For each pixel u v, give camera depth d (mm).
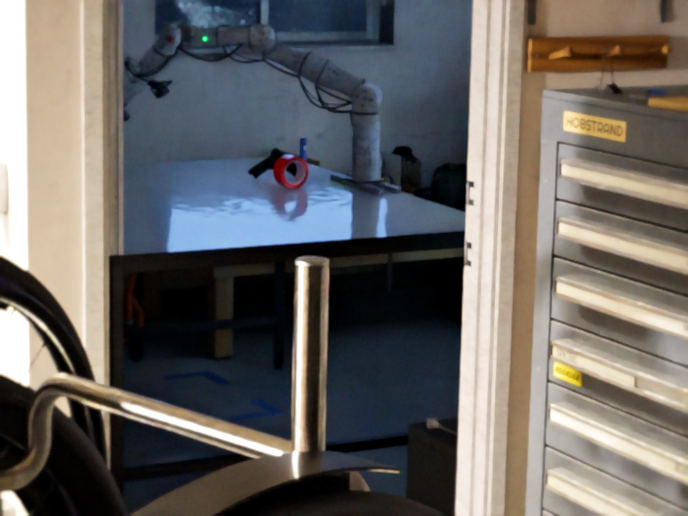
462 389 4412
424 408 6534
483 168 4247
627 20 4321
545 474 2836
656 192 2499
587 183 2635
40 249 3695
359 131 6145
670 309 2513
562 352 2722
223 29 6173
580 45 4245
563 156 2730
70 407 2117
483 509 4372
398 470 1142
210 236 5215
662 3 4358
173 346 7371
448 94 8512
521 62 4179
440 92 8488
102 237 3745
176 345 7388
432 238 5353
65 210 3707
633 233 2583
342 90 6199
